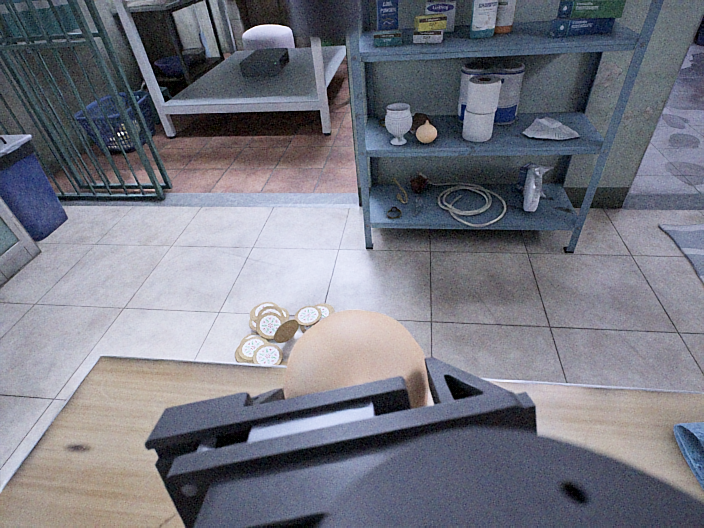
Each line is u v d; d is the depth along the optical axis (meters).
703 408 0.345
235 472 0.114
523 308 1.435
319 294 1.562
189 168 2.493
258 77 3.073
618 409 0.350
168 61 3.497
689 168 2.080
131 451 0.351
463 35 1.318
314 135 2.748
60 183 2.460
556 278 1.538
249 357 1.322
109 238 1.962
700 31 3.674
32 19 2.286
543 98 1.585
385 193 1.831
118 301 1.612
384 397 0.129
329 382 0.176
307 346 0.190
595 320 1.371
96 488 0.330
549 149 1.373
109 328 1.502
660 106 1.553
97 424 0.373
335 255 1.739
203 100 2.739
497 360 1.277
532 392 0.367
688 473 0.307
